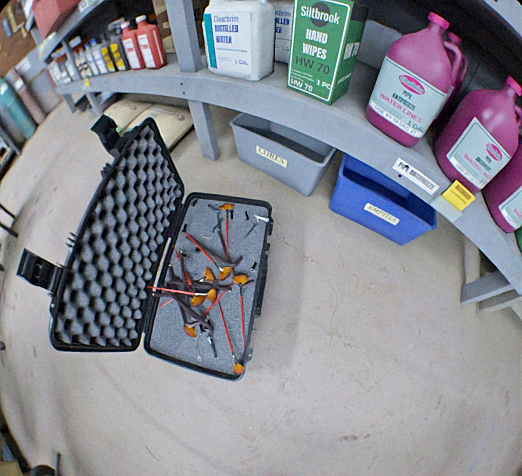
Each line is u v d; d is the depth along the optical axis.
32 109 1.173
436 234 0.753
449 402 0.455
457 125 0.258
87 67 0.621
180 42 0.400
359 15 0.215
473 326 0.573
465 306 0.614
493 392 0.406
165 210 0.537
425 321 0.605
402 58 0.216
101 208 0.290
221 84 0.462
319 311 0.633
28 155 1.148
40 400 0.385
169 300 0.510
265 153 0.725
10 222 0.779
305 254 0.709
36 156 1.091
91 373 0.507
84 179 0.873
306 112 0.424
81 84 0.718
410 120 0.297
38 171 0.976
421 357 0.552
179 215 0.591
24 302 0.569
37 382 0.421
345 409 0.504
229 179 0.835
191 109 0.653
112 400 0.479
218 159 0.883
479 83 0.306
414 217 0.547
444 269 0.686
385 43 0.468
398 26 0.371
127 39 0.423
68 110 1.410
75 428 0.385
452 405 0.446
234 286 0.534
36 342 0.504
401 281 0.669
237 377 0.435
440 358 0.540
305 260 0.700
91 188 0.841
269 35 0.347
